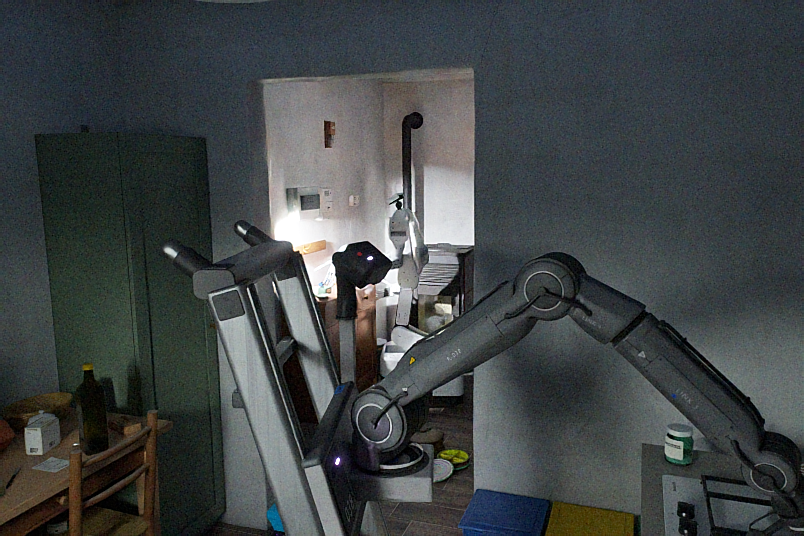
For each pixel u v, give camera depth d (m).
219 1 1.468
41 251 2.659
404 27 2.567
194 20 2.880
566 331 2.531
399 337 4.764
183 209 2.827
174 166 2.763
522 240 2.532
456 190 5.890
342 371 1.489
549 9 2.382
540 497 2.671
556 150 2.447
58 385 2.764
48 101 2.668
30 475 2.100
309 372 1.478
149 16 2.949
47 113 2.661
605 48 2.339
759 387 2.336
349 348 1.480
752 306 2.304
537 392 2.607
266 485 3.130
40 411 2.374
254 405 1.094
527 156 2.485
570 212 2.460
